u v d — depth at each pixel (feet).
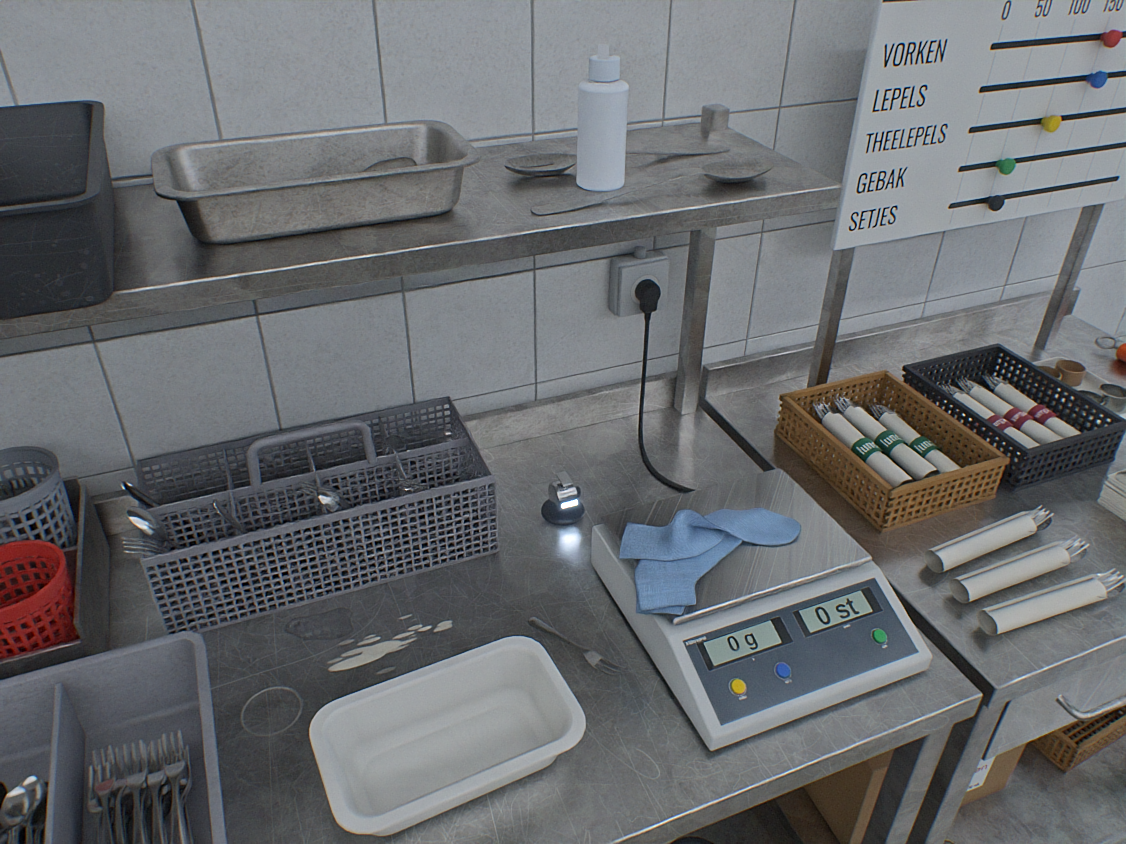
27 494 3.322
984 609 3.635
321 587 3.813
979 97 4.290
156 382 3.892
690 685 3.202
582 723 3.013
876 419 4.917
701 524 3.659
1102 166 4.889
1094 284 6.147
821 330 4.819
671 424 4.895
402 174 2.936
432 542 4.048
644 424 4.891
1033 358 5.554
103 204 2.722
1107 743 5.781
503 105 3.850
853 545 3.643
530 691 3.304
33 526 3.646
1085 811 5.425
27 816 2.736
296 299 3.943
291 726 3.239
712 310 4.921
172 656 3.170
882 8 3.820
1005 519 4.107
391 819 2.715
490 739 3.194
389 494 4.333
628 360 4.873
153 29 3.200
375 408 4.399
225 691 3.365
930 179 4.443
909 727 3.294
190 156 3.135
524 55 3.772
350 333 4.133
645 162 3.709
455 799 2.906
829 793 5.240
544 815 2.961
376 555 3.750
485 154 3.771
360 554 3.976
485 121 3.856
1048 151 4.665
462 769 3.092
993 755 3.862
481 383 4.570
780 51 4.240
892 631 3.456
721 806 3.040
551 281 4.413
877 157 4.238
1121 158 4.915
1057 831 5.315
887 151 4.242
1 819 2.721
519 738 3.199
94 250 2.470
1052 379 4.873
